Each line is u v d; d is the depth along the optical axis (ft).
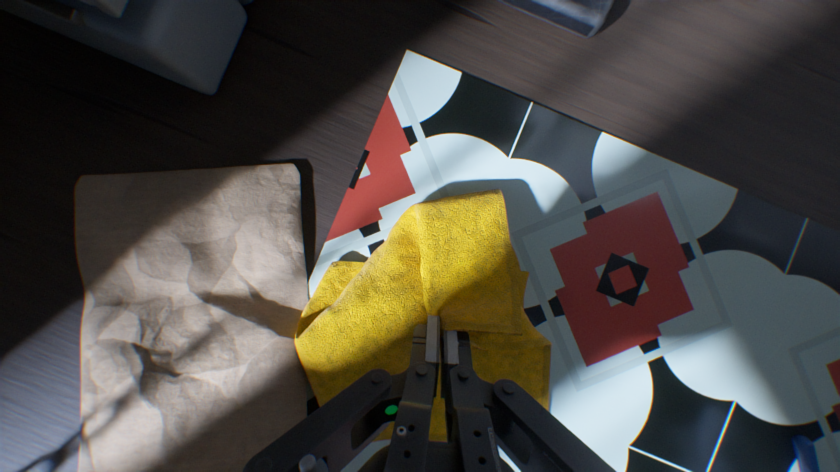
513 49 0.724
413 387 0.435
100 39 0.570
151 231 0.672
